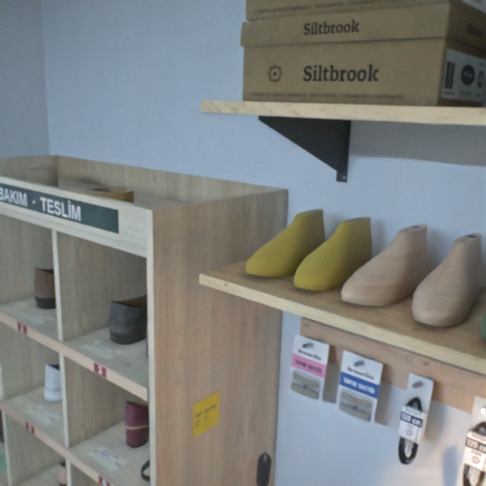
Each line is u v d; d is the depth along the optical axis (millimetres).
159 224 920
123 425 1332
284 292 889
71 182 1649
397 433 1021
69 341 1174
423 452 1092
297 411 1287
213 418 1132
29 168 1420
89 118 1607
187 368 1042
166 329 979
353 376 1089
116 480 1138
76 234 1063
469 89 799
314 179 1144
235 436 1207
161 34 1357
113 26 1468
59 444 1250
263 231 1146
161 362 985
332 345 1166
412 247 898
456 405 1010
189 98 1334
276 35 834
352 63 771
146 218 915
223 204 1034
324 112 755
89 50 1552
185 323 1015
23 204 1174
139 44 1415
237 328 1140
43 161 1703
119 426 1327
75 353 1132
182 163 1389
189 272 998
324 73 800
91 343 1167
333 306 834
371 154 1052
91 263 1190
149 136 1452
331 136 1037
